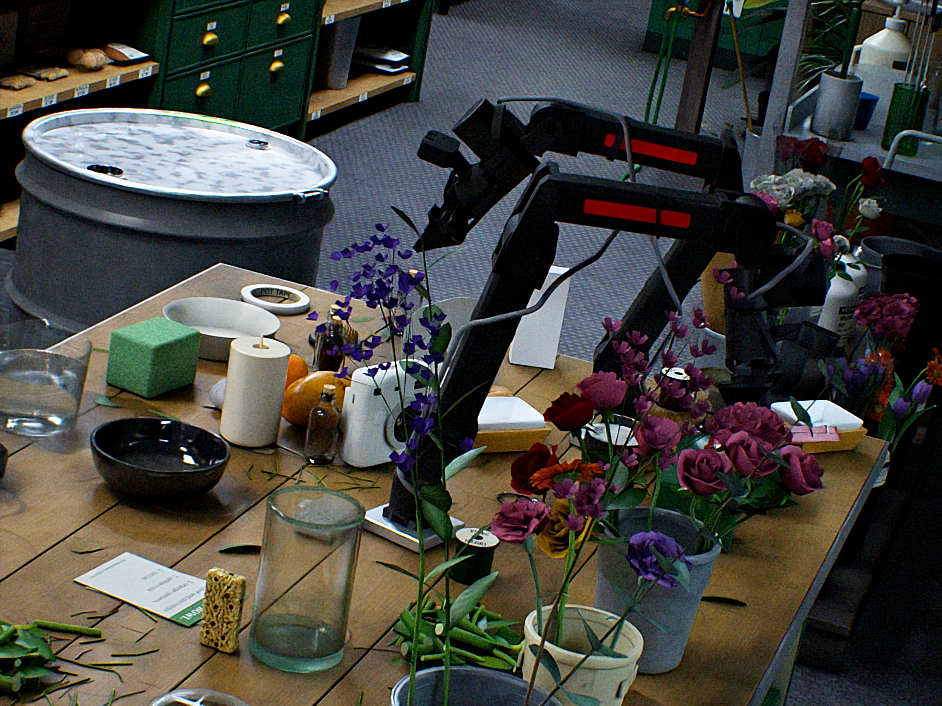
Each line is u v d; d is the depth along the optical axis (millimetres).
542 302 2443
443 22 10941
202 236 3961
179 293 3261
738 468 2204
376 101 8912
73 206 3979
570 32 11287
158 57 6624
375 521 2528
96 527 2420
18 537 2360
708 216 2414
